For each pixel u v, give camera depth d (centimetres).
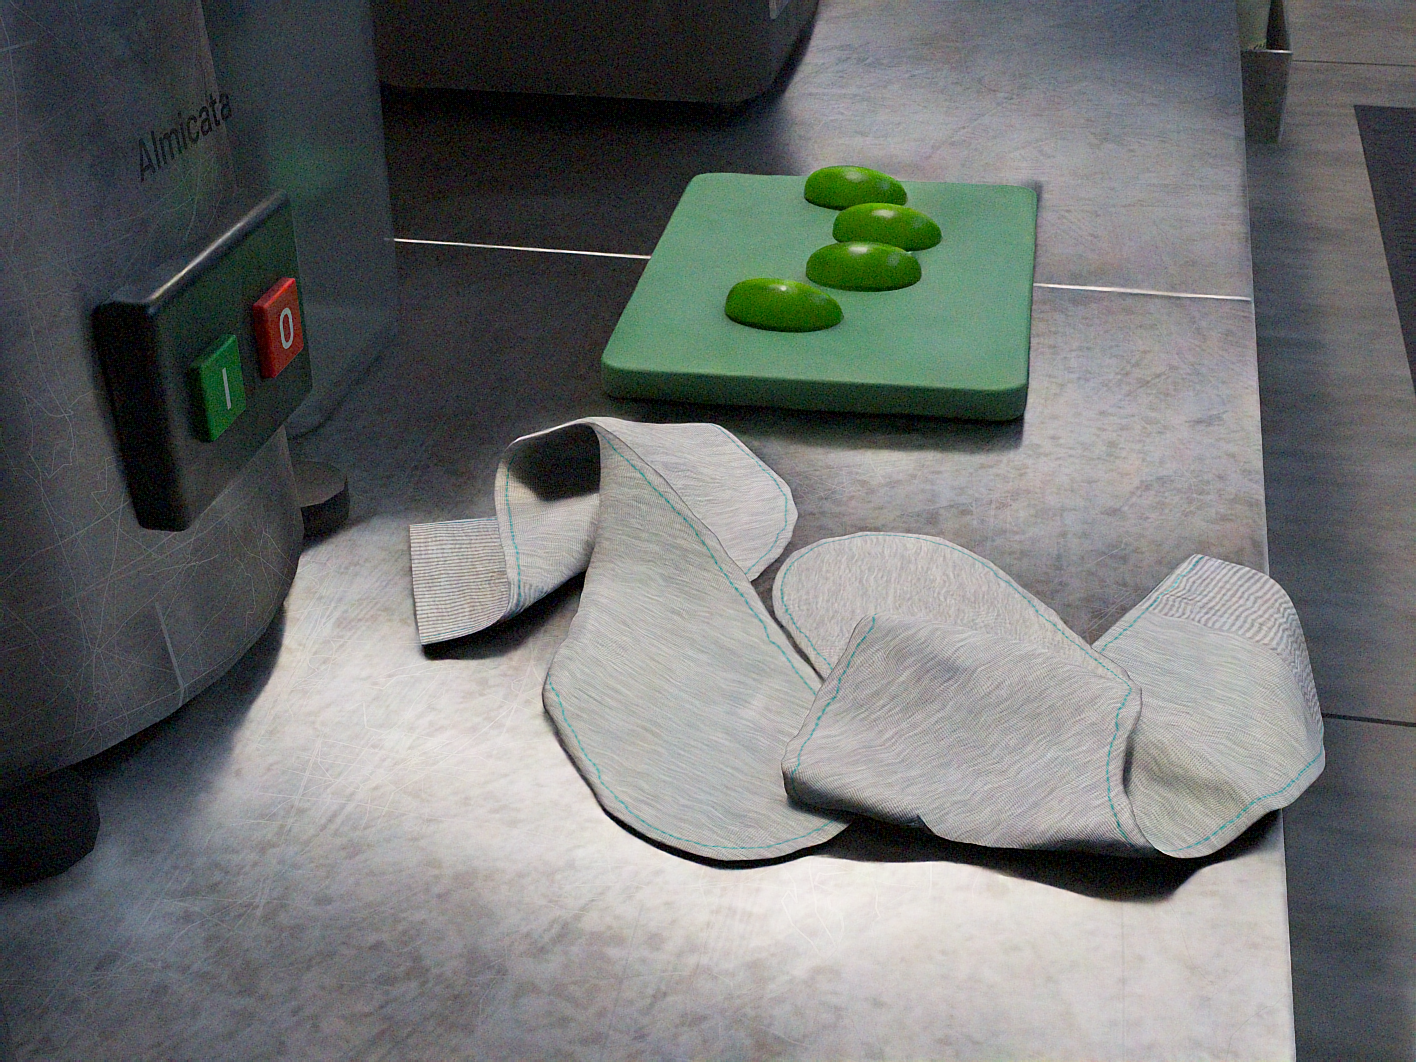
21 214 46.5
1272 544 242.9
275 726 56.0
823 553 63.5
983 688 53.1
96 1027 45.6
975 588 61.4
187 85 51.3
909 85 108.2
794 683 57.0
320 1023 45.6
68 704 51.4
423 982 46.8
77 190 47.5
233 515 55.0
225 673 56.2
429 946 47.9
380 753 54.8
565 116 104.3
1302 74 412.5
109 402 49.7
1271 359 289.9
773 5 102.9
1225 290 82.5
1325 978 175.9
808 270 80.6
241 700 57.2
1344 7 457.7
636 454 62.3
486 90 105.8
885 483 68.1
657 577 61.0
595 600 60.0
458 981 46.8
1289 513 249.6
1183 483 67.8
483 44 104.4
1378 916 183.0
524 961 47.3
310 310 82.1
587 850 51.0
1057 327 79.5
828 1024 45.3
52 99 46.3
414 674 58.2
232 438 53.3
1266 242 330.3
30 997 46.5
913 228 82.9
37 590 49.7
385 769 54.2
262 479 56.7
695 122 103.1
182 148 51.0
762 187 90.2
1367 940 180.2
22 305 47.1
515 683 57.7
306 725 56.0
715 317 77.3
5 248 46.4
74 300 48.2
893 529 65.3
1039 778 51.4
